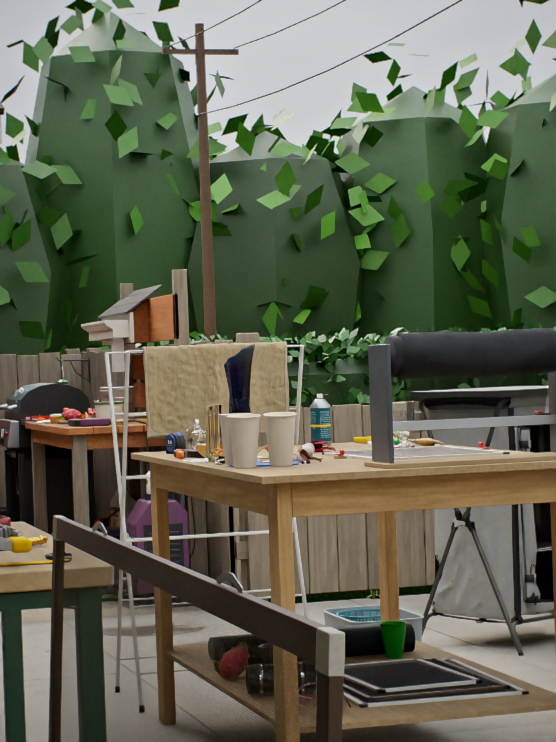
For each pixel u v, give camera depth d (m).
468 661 5.588
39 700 6.546
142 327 10.130
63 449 11.350
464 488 4.783
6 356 12.565
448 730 5.762
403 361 4.742
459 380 14.360
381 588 6.280
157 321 9.922
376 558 9.041
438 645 7.470
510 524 7.231
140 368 10.642
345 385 14.116
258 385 6.383
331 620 6.727
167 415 6.294
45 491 10.697
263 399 6.387
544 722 5.833
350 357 14.080
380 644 5.762
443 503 4.767
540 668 6.850
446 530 7.490
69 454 11.360
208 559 9.422
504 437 7.237
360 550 9.019
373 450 4.850
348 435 9.006
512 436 7.219
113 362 10.178
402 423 4.842
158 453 6.017
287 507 4.657
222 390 6.338
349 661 5.667
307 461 5.087
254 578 8.877
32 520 11.114
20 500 11.094
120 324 10.091
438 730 5.767
